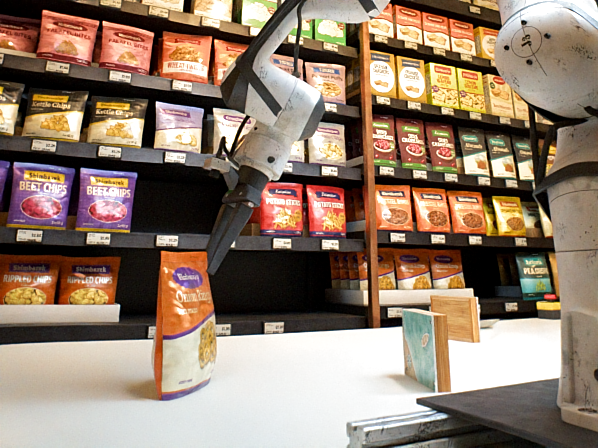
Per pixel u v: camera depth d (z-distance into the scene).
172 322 0.728
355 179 1.944
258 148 0.939
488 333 1.465
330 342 1.298
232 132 1.792
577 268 0.521
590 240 0.517
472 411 0.497
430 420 0.497
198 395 0.728
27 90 1.752
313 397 0.723
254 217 1.851
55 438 0.543
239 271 2.069
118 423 0.587
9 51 1.633
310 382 0.824
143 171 1.817
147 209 1.987
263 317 1.750
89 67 1.640
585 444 0.411
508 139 2.425
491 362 0.993
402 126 2.173
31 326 1.367
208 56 1.850
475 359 1.031
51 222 1.478
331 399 0.712
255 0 2.001
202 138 1.940
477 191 2.404
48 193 1.500
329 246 1.809
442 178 2.132
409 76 2.231
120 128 1.631
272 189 1.822
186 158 1.692
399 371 0.915
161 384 0.738
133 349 1.146
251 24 1.962
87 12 1.767
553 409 0.502
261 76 0.887
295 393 0.747
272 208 1.776
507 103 2.448
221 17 1.914
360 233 1.916
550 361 0.991
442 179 2.130
